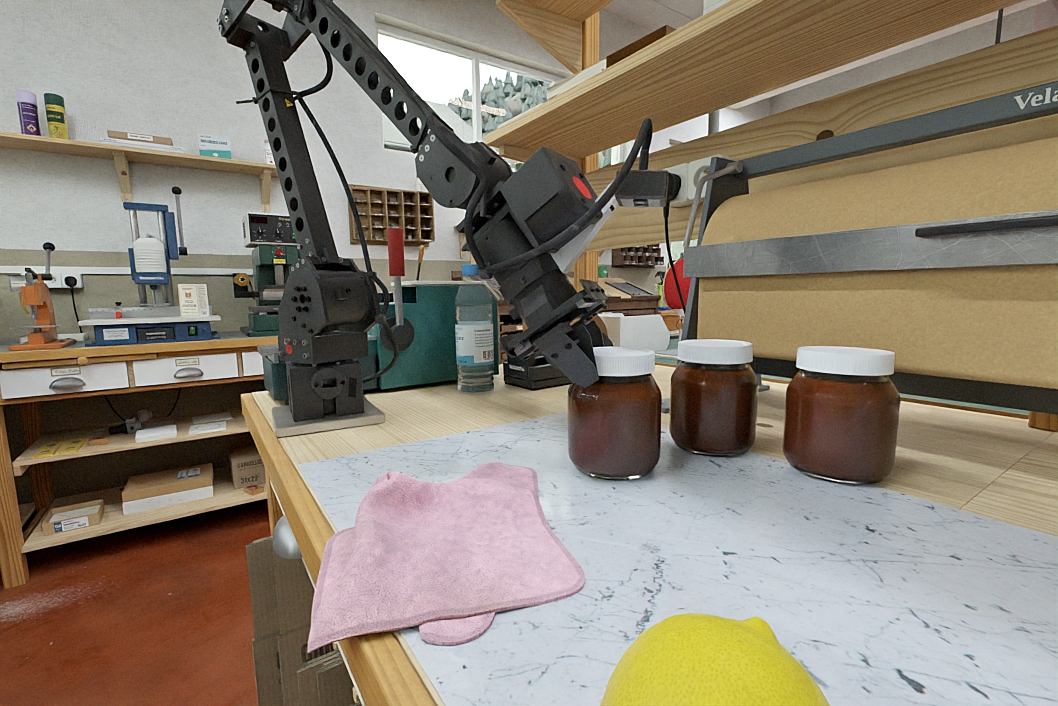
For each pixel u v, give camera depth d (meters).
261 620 0.786
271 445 0.542
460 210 3.349
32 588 1.796
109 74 2.272
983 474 0.428
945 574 0.280
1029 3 3.162
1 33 2.068
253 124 2.615
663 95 0.785
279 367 0.725
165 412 2.522
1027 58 0.533
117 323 1.899
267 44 0.624
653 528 0.339
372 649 0.228
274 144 0.619
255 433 0.640
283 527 0.542
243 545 2.083
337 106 2.842
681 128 4.532
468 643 0.230
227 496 2.255
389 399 0.769
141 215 2.389
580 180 0.422
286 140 0.607
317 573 0.321
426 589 0.257
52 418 2.279
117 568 1.920
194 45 2.440
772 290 0.554
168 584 1.808
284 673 0.796
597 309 0.463
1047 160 0.387
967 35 3.943
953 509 0.361
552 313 0.397
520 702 0.197
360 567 0.258
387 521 0.314
